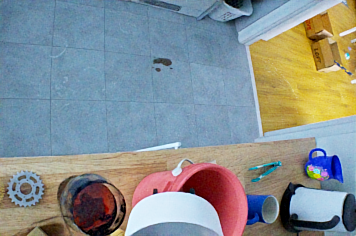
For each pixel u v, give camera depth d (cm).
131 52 163.1
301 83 273.1
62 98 134.5
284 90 250.1
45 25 135.0
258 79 229.1
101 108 145.9
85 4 150.8
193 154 64.9
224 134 193.5
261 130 217.6
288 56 268.4
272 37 242.4
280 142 85.6
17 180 42.2
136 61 163.9
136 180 55.5
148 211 17.5
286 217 78.9
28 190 43.2
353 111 354.0
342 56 370.7
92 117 142.1
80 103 139.6
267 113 227.2
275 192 79.8
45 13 135.9
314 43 301.3
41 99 128.1
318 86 297.0
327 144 154.1
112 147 145.4
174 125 170.8
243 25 217.4
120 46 159.5
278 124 233.8
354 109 358.1
